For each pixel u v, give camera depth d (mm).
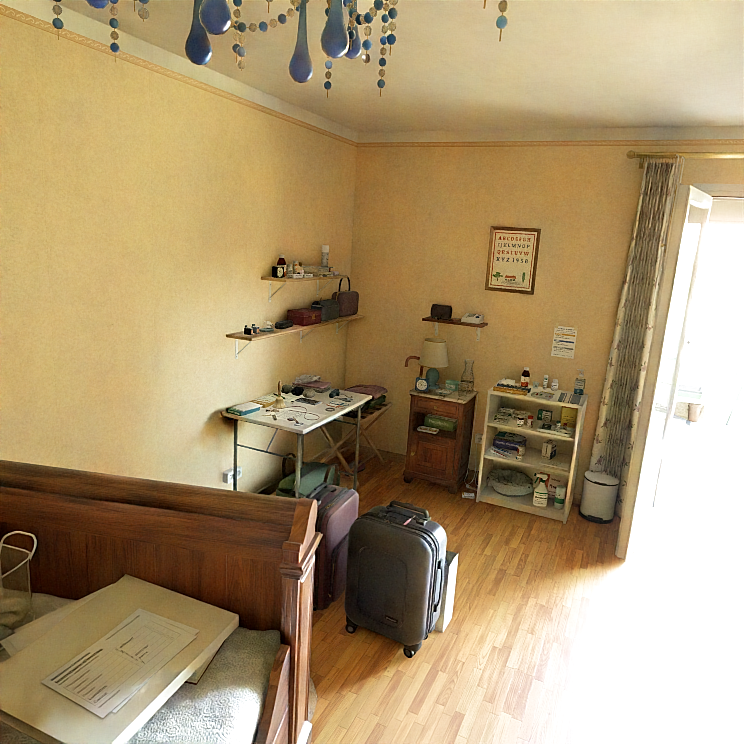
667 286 3022
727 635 2749
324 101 3376
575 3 1822
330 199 4081
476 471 4351
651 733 2157
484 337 4158
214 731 1368
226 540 1700
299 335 3972
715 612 2923
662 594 3049
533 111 3293
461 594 2937
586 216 3737
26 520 1803
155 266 2717
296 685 1659
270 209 3462
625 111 3157
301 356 4037
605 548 3486
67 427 2413
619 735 2138
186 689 1489
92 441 2538
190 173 2832
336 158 4072
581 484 4046
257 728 1499
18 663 1432
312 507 1652
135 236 2586
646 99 2888
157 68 2559
